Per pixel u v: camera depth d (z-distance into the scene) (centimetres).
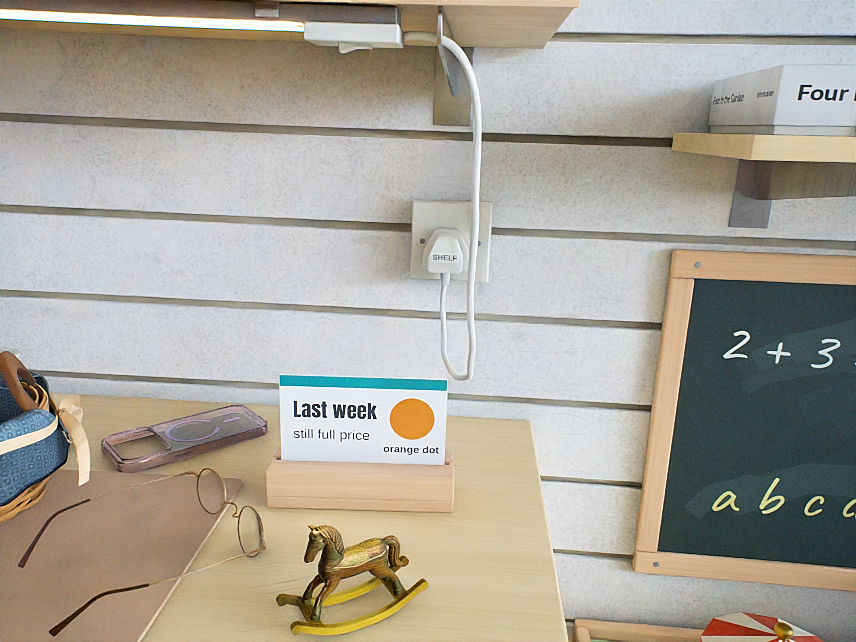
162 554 53.1
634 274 75.7
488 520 59.7
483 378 80.3
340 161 74.7
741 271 73.3
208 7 47.8
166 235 78.3
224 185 76.3
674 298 74.6
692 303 75.1
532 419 81.2
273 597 49.3
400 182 74.8
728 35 69.7
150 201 77.4
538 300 77.3
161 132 75.2
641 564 83.7
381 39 47.0
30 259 80.3
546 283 76.7
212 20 48.4
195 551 53.6
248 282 79.2
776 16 67.9
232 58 72.6
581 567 86.1
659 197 73.3
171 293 80.2
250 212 76.9
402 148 73.8
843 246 74.5
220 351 81.7
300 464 60.9
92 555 52.9
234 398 83.3
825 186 57.5
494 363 79.7
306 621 47.1
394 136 74.7
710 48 69.1
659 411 78.2
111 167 76.7
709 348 76.3
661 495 81.0
